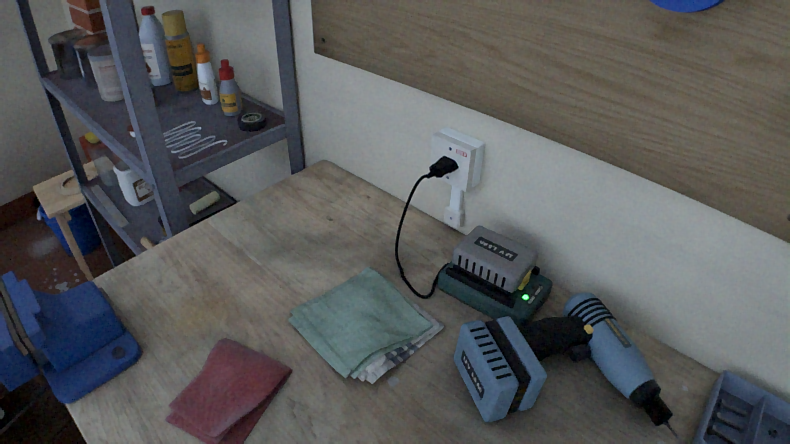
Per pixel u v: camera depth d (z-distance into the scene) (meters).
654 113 0.530
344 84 0.903
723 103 0.471
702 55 0.464
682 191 0.547
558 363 0.647
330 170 1.019
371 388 0.615
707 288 0.591
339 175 1.004
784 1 0.385
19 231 2.195
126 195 1.434
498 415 0.566
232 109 1.045
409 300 0.726
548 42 0.580
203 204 1.430
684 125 0.511
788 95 0.420
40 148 2.199
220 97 1.036
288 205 0.920
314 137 1.050
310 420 0.576
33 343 0.511
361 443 0.554
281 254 0.812
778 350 0.551
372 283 0.736
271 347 0.661
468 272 0.714
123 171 1.378
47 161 2.254
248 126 0.996
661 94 0.514
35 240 2.145
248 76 1.123
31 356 0.563
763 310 0.546
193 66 1.149
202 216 1.425
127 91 0.742
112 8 0.657
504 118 0.678
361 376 0.607
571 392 0.610
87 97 1.161
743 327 0.575
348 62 0.844
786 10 0.387
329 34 0.843
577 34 0.550
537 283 0.719
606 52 0.536
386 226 0.876
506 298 0.678
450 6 0.651
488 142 0.738
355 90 0.890
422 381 0.624
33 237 2.162
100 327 0.612
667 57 0.491
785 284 0.514
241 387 0.592
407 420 0.579
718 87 0.467
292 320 0.693
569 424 0.574
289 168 1.184
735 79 0.451
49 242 2.137
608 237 0.666
